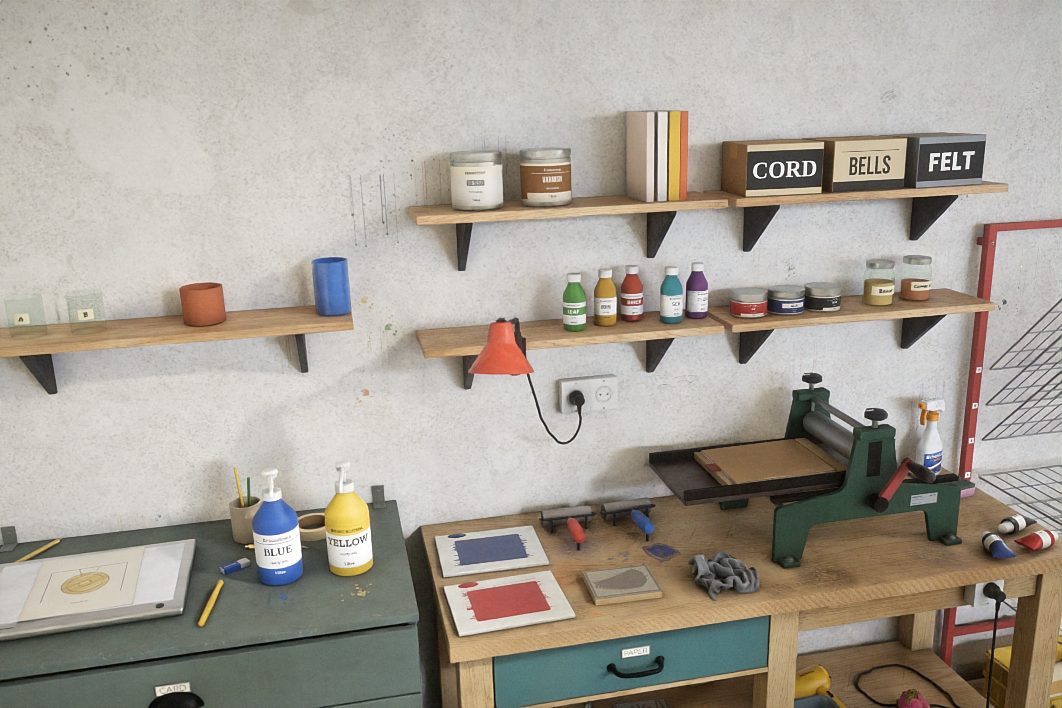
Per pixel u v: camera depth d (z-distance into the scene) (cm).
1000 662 275.1
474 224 225.9
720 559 215.6
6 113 198.3
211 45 203.3
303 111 210.9
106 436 220.3
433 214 204.8
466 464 241.8
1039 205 258.3
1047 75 248.5
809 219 244.5
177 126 206.1
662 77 226.4
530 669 198.0
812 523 218.2
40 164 202.2
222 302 206.7
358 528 199.9
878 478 218.9
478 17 213.7
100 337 197.5
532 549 226.6
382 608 189.1
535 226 229.3
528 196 212.3
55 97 199.5
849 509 219.4
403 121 216.1
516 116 221.3
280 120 210.3
